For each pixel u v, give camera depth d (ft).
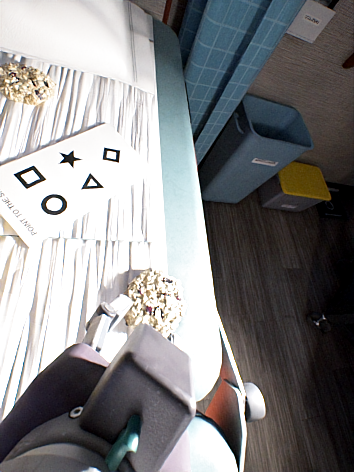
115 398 0.169
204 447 0.713
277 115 3.559
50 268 0.759
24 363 0.638
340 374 3.908
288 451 3.156
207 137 2.741
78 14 1.036
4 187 0.808
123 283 0.817
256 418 0.793
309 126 3.952
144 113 1.213
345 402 3.728
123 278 0.824
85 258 0.809
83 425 0.169
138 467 0.165
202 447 0.711
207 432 0.749
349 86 3.300
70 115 1.048
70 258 0.793
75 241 0.822
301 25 2.409
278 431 3.215
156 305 0.777
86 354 0.245
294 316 4.088
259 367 3.497
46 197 0.843
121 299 0.531
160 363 0.191
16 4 0.959
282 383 3.512
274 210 5.061
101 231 0.869
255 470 2.941
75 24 1.039
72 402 0.191
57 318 0.707
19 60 1.082
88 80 1.179
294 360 3.735
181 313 0.807
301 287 4.415
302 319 4.117
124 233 0.897
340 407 3.665
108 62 1.140
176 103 1.354
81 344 0.258
